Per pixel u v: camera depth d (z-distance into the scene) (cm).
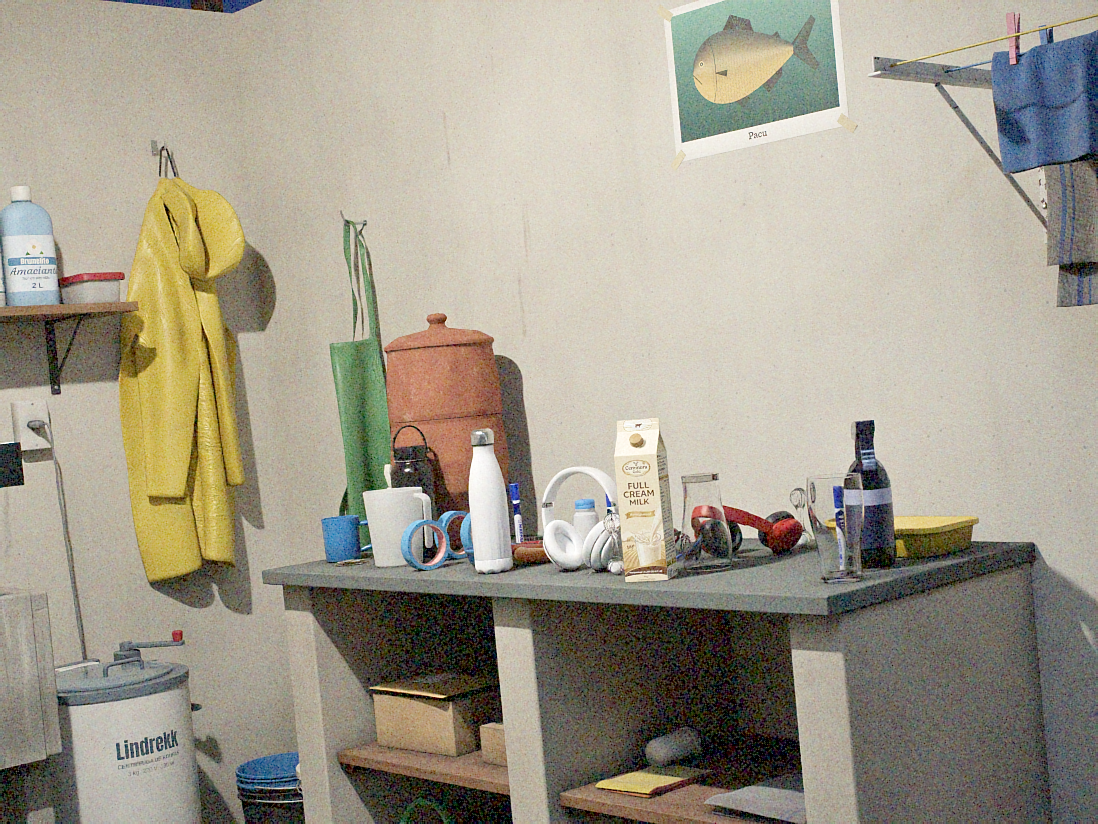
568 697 287.8
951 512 279.0
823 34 290.2
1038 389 264.8
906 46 277.8
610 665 295.4
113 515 399.8
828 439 297.0
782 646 309.2
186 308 407.0
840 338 293.1
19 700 323.1
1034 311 264.1
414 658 350.0
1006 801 259.7
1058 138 226.9
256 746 424.7
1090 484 259.4
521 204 352.9
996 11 264.6
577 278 342.0
